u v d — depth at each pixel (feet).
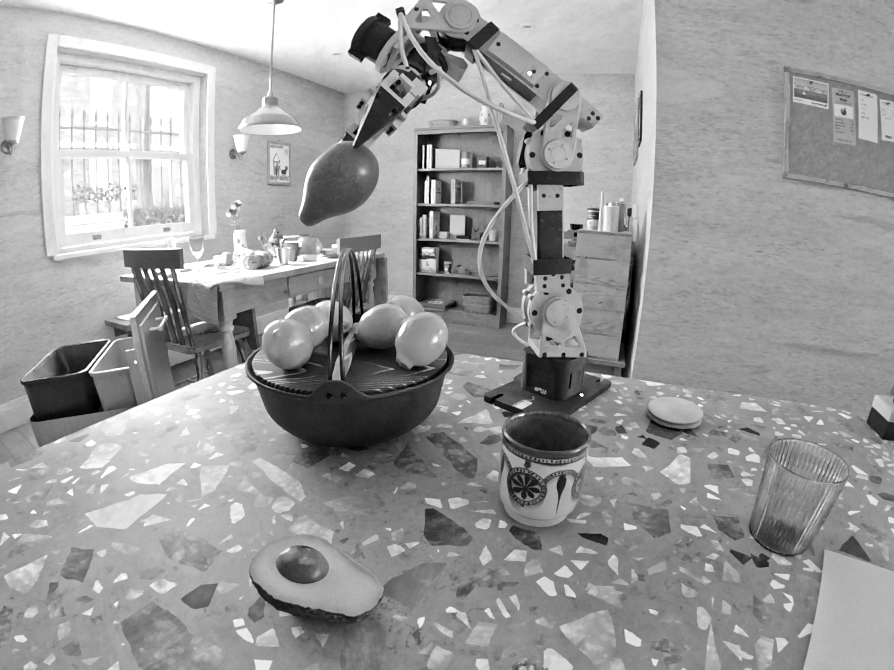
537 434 1.443
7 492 1.130
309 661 0.795
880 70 3.100
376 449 1.725
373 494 1.434
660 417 1.902
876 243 3.712
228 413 1.960
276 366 1.612
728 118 4.153
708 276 4.720
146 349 4.127
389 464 1.621
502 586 1.043
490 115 11.459
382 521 1.298
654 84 4.620
